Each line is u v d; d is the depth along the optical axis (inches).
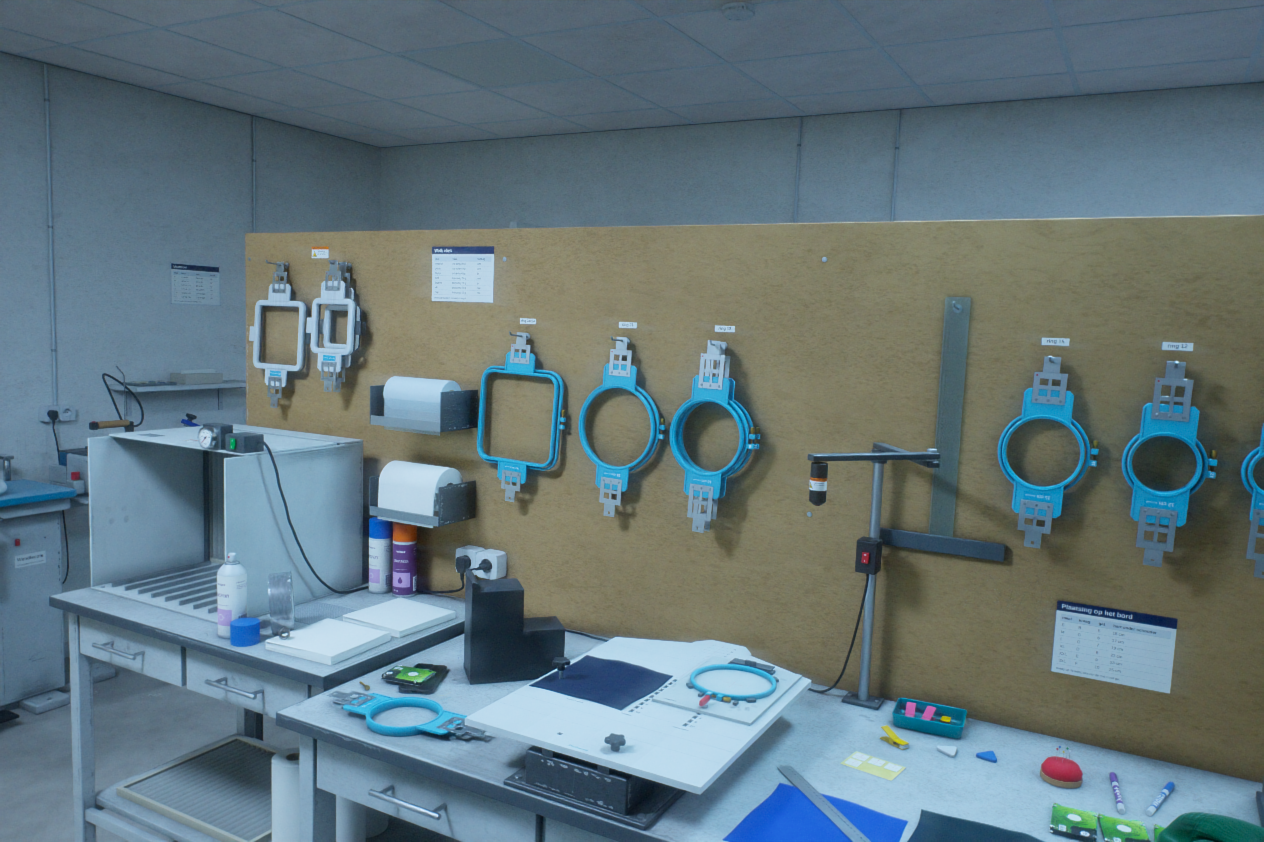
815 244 82.53
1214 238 68.28
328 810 84.38
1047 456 74.77
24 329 165.15
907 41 133.27
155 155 183.57
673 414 90.49
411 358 105.82
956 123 169.61
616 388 93.32
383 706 76.04
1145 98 155.19
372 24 134.91
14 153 161.29
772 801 63.80
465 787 66.13
